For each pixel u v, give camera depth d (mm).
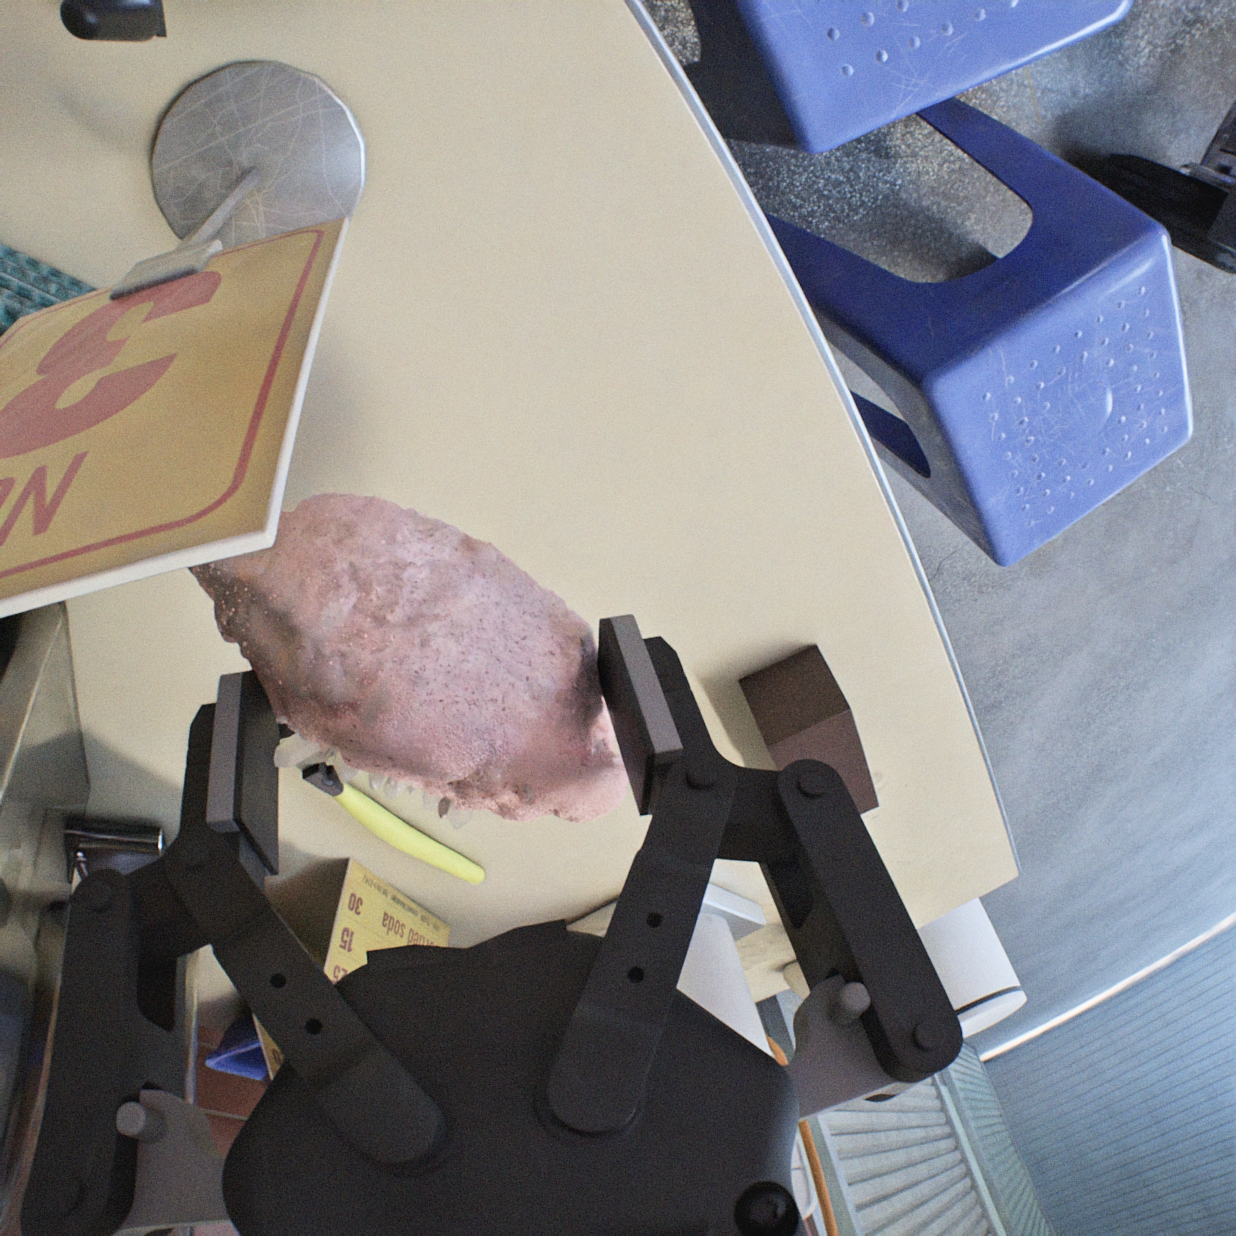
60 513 57
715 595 308
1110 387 610
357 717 136
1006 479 662
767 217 791
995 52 394
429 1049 101
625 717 153
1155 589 1653
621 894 113
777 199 885
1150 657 1873
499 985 108
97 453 63
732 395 247
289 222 174
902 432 956
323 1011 98
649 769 142
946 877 590
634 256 209
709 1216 84
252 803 134
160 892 118
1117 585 1599
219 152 156
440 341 214
